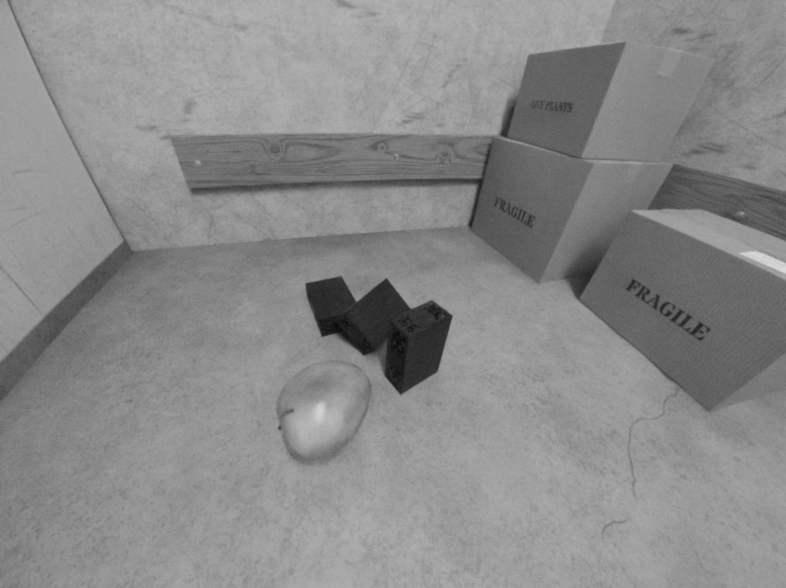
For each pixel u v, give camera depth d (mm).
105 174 742
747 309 420
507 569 309
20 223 516
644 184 687
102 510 333
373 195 975
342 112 800
